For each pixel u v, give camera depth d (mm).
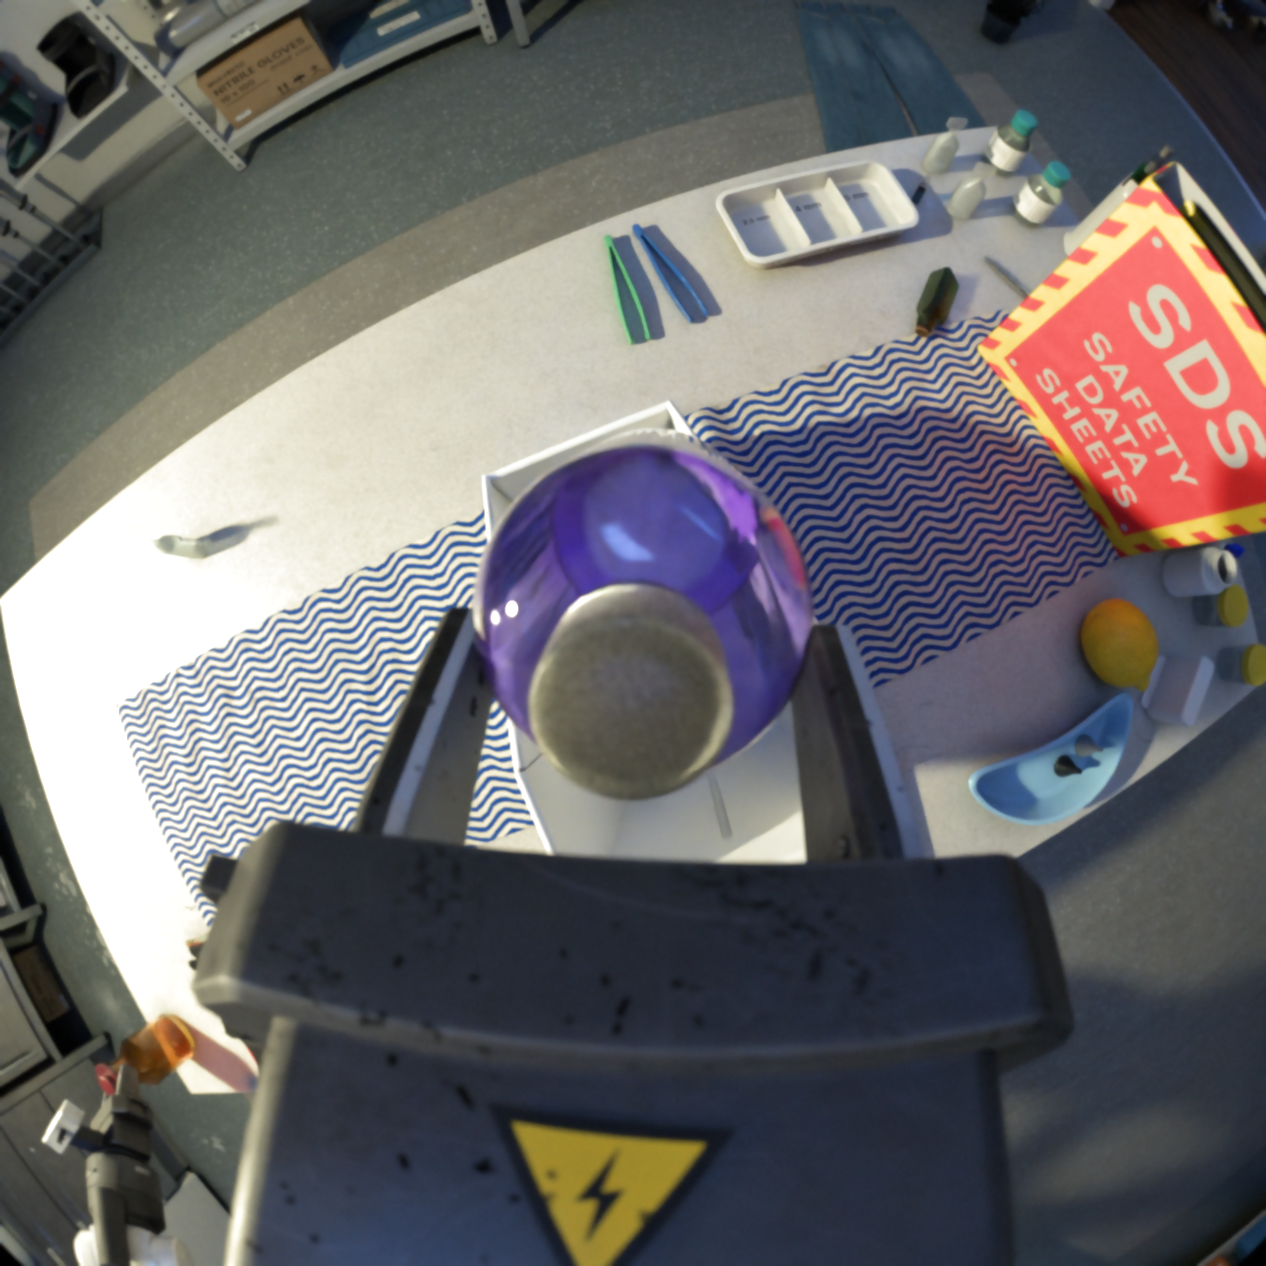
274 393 609
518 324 593
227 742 603
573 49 1427
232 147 1374
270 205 1474
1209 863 1263
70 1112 345
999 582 557
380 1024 55
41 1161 840
